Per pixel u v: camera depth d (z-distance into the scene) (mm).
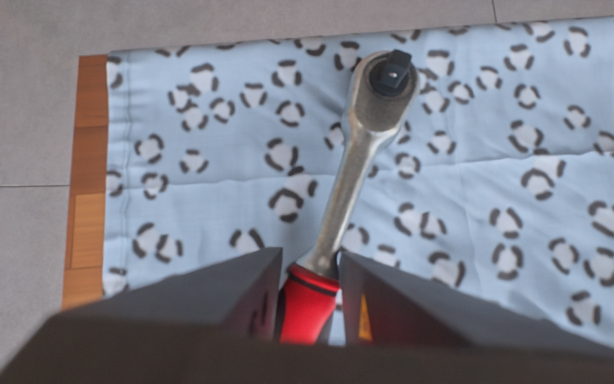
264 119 143
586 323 126
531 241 133
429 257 131
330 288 105
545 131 143
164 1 1023
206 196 135
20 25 999
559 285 129
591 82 149
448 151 140
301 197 135
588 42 151
